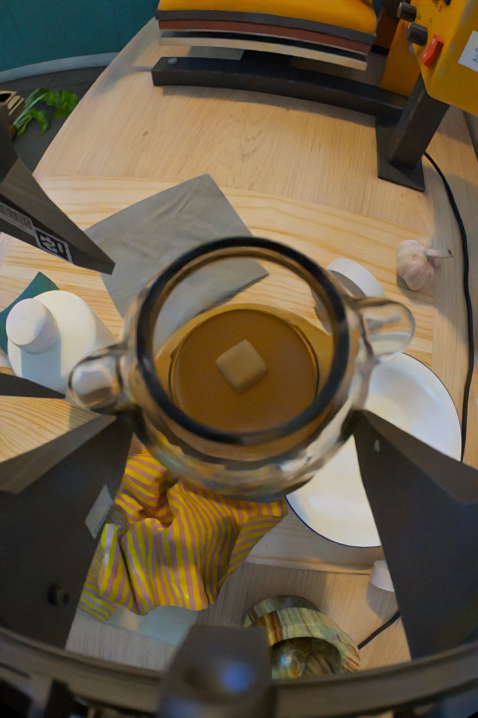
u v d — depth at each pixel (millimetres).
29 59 1510
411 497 75
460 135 500
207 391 133
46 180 438
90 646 292
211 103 486
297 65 526
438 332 400
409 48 374
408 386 354
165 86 499
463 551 54
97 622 303
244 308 138
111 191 432
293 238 419
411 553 72
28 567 58
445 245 433
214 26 379
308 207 432
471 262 428
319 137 472
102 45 1488
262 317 138
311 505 313
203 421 131
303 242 419
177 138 463
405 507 77
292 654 230
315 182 448
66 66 1615
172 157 453
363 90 466
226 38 400
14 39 1317
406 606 70
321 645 264
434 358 392
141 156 453
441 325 403
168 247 410
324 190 445
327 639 225
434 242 433
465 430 365
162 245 411
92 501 86
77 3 1157
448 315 406
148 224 418
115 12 1259
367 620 313
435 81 224
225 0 332
